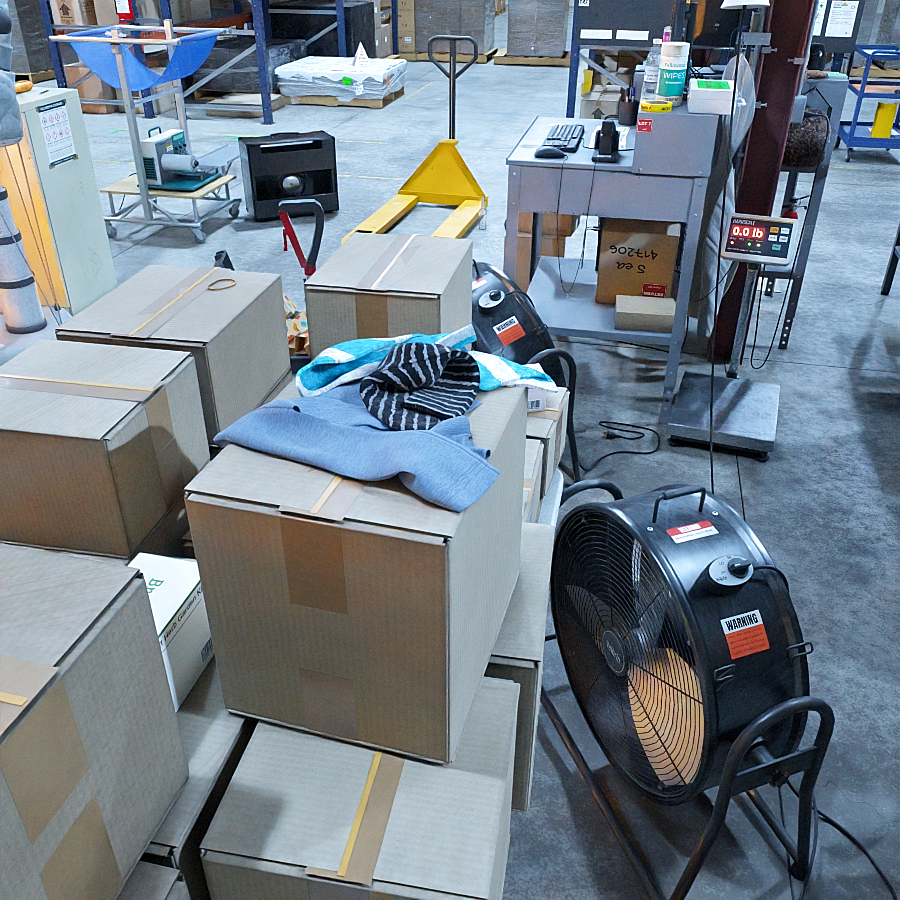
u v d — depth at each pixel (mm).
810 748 1623
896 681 2359
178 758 844
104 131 8647
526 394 1010
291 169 5910
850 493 3148
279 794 861
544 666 2400
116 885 761
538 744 2170
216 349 1365
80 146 4405
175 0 9554
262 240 5659
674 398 3780
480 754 904
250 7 11363
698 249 3734
